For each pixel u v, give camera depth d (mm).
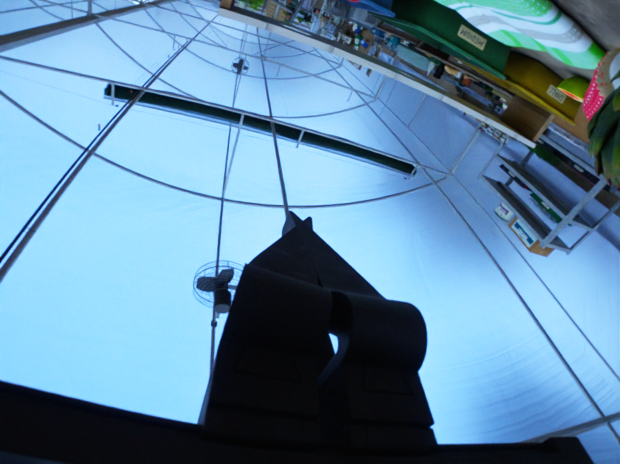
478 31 435
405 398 58
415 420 55
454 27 427
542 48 326
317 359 96
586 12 208
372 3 384
